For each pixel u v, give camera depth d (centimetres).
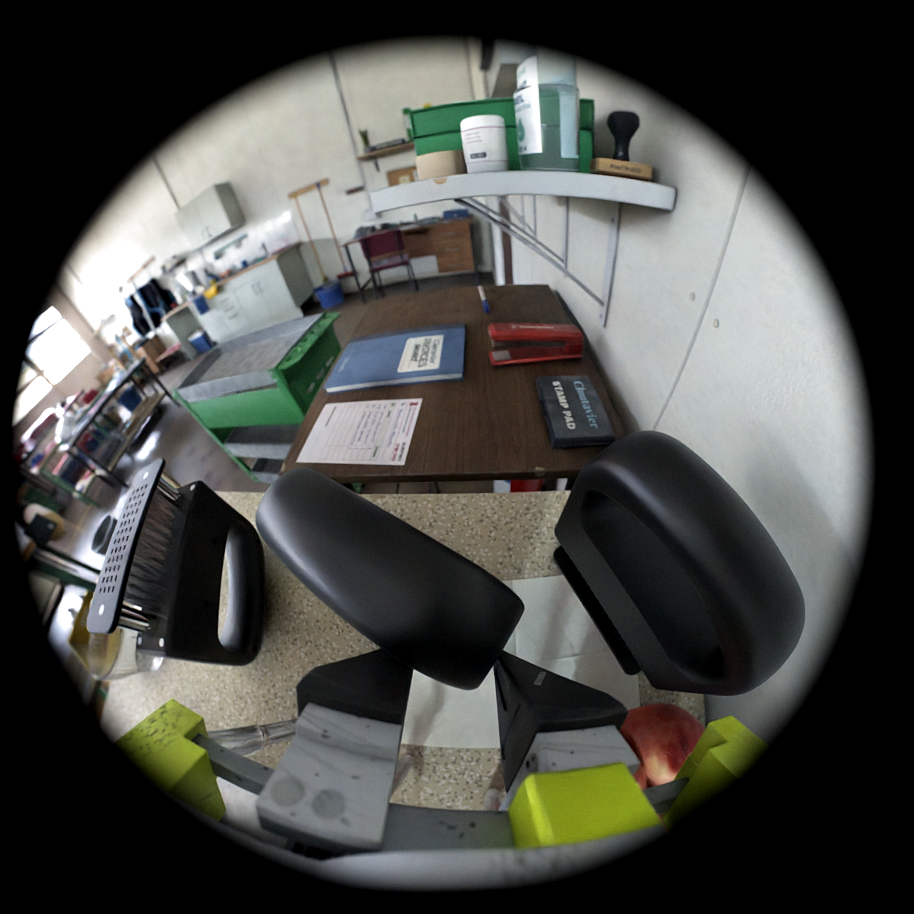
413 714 15.5
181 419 231.6
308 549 8.7
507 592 8.8
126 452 220.3
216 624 14.2
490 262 292.5
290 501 10.0
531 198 57.4
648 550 12.6
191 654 11.1
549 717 5.0
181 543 13.8
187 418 228.5
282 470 33.7
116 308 287.4
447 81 124.7
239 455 123.0
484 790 11.5
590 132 14.9
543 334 34.7
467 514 24.5
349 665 6.9
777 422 9.4
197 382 99.1
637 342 25.8
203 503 16.8
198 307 264.3
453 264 251.2
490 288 57.3
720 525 6.7
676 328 18.2
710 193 9.2
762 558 5.6
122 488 188.2
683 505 7.7
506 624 8.4
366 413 37.2
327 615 20.7
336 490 10.5
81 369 300.8
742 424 12.3
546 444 29.9
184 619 11.7
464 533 23.5
